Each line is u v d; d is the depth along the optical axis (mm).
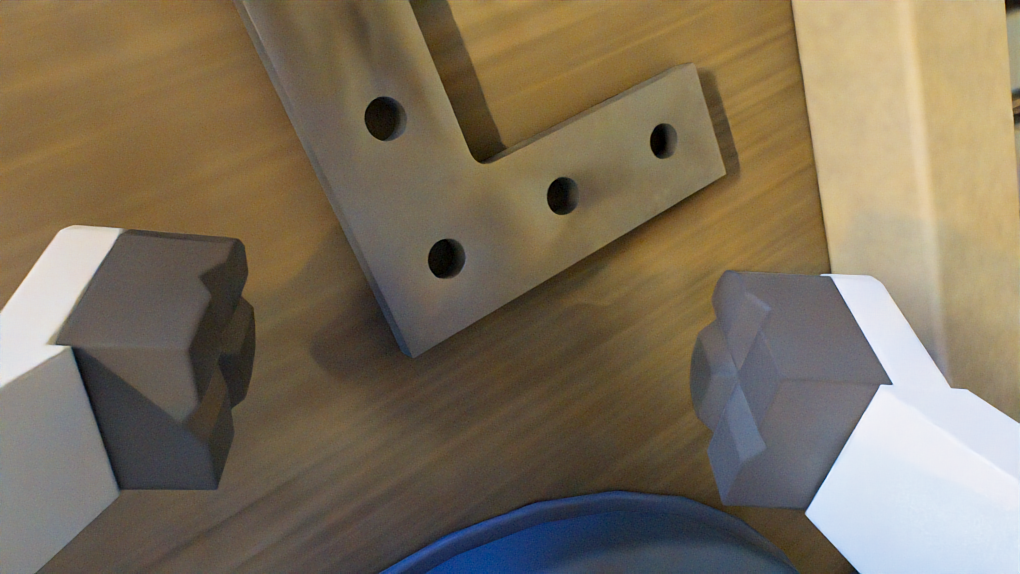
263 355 98
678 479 137
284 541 103
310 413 102
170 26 88
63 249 65
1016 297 144
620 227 119
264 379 99
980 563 61
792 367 65
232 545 100
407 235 101
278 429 101
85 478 64
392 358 107
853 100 131
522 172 109
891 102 126
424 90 100
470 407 114
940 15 122
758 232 139
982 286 138
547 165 111
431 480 113
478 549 115
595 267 122
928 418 61
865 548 70
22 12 81
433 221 103
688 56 126
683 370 135
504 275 110
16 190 83
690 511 137
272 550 102
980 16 127
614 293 125
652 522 127
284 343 99
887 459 65
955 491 61
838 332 69
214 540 98
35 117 83
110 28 85
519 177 109
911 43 120
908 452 63
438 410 112
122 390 61
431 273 104
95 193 87
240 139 94
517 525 119
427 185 102
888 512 67
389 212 100
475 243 107
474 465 116
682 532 125
